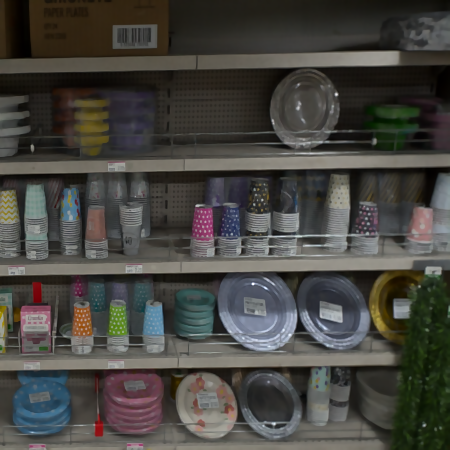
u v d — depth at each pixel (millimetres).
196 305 1892
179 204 2067
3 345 1874
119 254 1829
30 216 1765
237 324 1905
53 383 2121
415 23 1421
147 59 1474
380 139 1747
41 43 1556
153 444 1918
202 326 1913
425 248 1773
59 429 1966
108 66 1478
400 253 1788
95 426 1904
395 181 1912
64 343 1936
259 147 1849
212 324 1940
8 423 2042
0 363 1837
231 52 1940
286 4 1967
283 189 1744
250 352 1843
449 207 1768
